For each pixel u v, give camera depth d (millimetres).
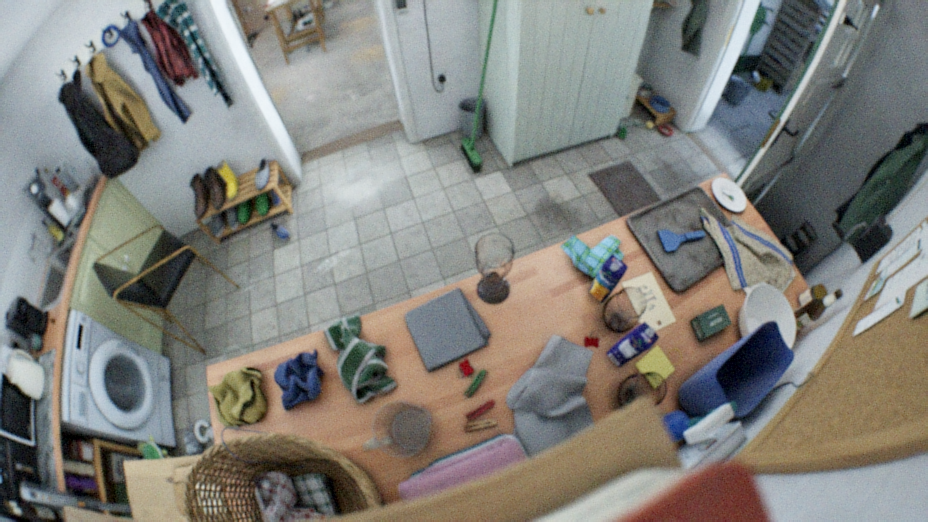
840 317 491
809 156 1417
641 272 832
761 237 858
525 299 807
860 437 136
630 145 2401
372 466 596
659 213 932
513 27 1474
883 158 805
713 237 870
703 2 1636
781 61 2795
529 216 2058
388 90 2887
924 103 487
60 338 675
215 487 433
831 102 1118
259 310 1747
